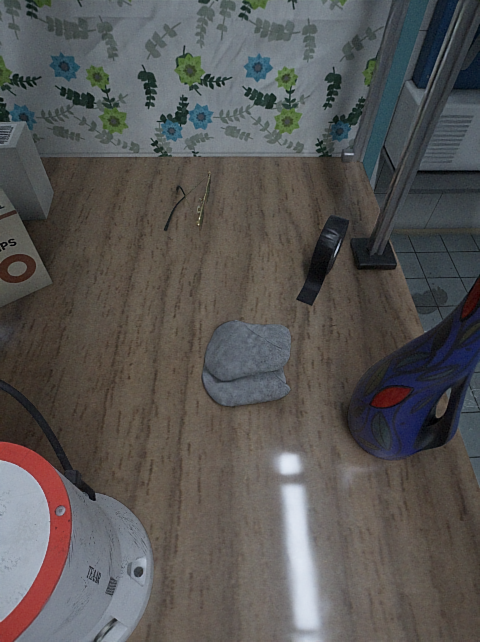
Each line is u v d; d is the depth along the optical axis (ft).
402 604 1.282
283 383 1.590
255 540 1.377
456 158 4.692
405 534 1.399
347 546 1.374
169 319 1.888
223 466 1.515
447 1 3.725
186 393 1.679
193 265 2.083
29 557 0.726
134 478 1.481
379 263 2.073
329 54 2.171
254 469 1.512
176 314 1.905
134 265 2.072
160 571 1.317
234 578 1.312
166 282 2.014
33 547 0.736
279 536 1.386
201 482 1.480
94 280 2.009
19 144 1.946
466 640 1.232
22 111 2.340
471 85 4.334
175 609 1.260
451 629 1.247
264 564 1.337
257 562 1.340
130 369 1.735
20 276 1.851
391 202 1.837
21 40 2.052
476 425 4.495
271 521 1.412
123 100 2.319
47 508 0.774
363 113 2.418
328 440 1.582
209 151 2.599
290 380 1.726
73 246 2.137
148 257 2.107
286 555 1.354
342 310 1.945
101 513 1.075
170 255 2.119
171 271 2.056
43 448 1.533
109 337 1.823
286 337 1.720
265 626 1.242
